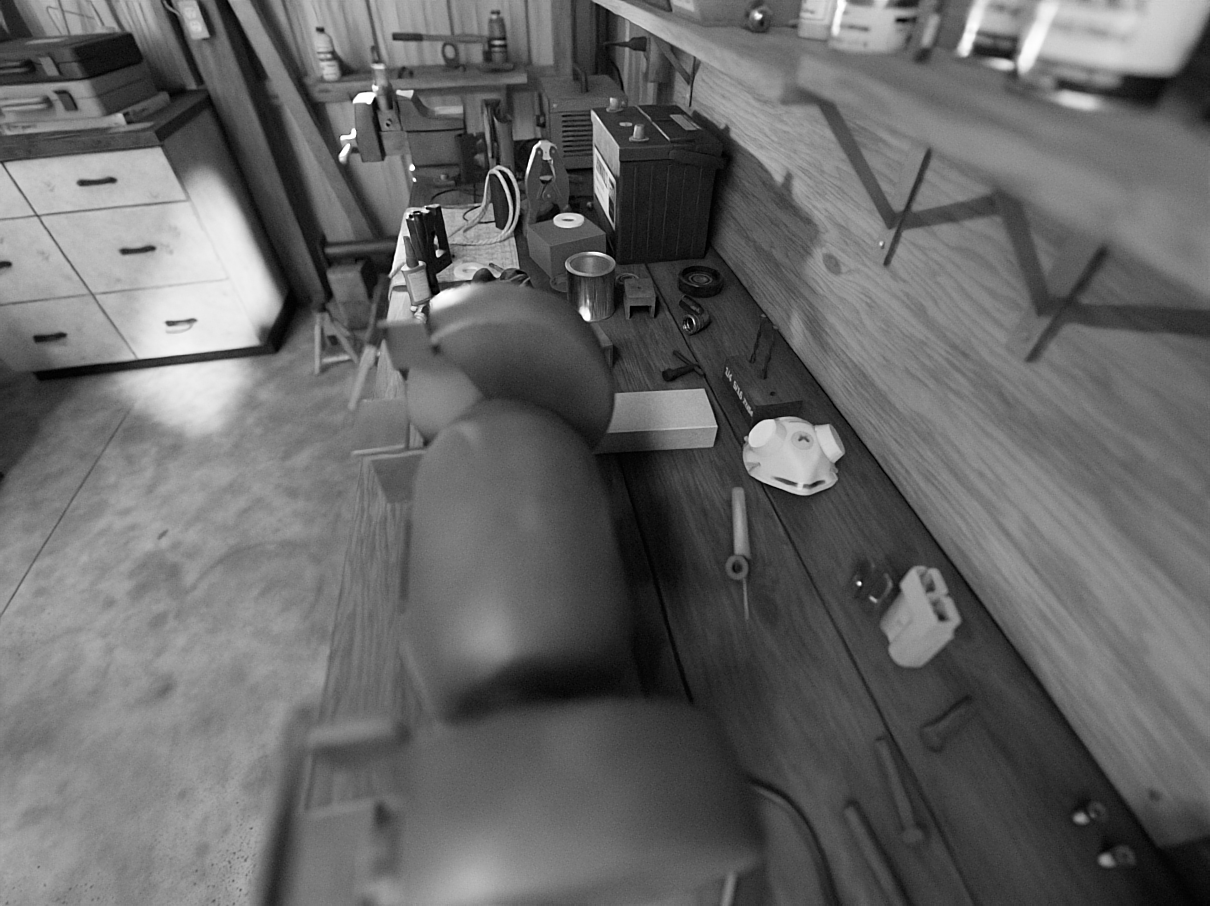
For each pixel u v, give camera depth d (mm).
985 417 459
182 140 1751
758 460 601
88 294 1898
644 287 835
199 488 1752
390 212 2522
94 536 1608
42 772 1146
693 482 599
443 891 150
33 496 1718
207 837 1074
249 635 1393
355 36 2035
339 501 1719
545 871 152
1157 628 340
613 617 273
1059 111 226
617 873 156
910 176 501
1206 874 333
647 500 581
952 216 464
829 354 684
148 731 1217
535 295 397
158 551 1574
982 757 400
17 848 1042
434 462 327
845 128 460
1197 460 308
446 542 277
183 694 1280
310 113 2084
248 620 1423
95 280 1863
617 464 618
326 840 239
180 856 1048
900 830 367
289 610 1446
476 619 247
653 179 868
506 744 175
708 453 632
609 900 209
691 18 527
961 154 220
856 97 279
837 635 472
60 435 1927
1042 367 401
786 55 394
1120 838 360
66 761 1164
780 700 432
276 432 1946
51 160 1590
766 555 531
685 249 970
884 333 575
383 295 374
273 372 2203
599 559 285
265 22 1879
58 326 1946
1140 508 343
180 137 1741
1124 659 364
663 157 846
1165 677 338
